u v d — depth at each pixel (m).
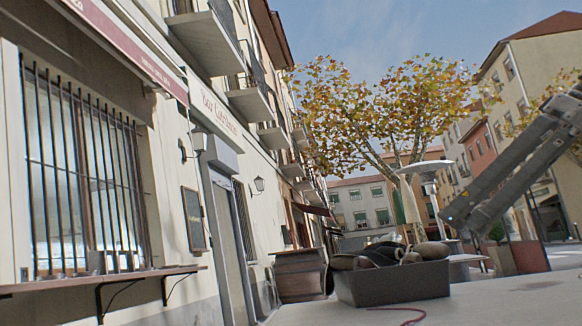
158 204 4.112
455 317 0.642
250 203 8.249
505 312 0.631
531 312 0.606
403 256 0.936
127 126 3.994
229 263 6.460
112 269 2.633
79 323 2.626
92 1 2.921
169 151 4.722
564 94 0.885
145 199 4.127
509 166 0.899
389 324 0.654
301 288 6.712
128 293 3.250
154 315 3.561
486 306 0.706
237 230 6.561
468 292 0.914
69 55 3.184
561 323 0.515
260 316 7.039
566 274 1.017
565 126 0.882
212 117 6.182
